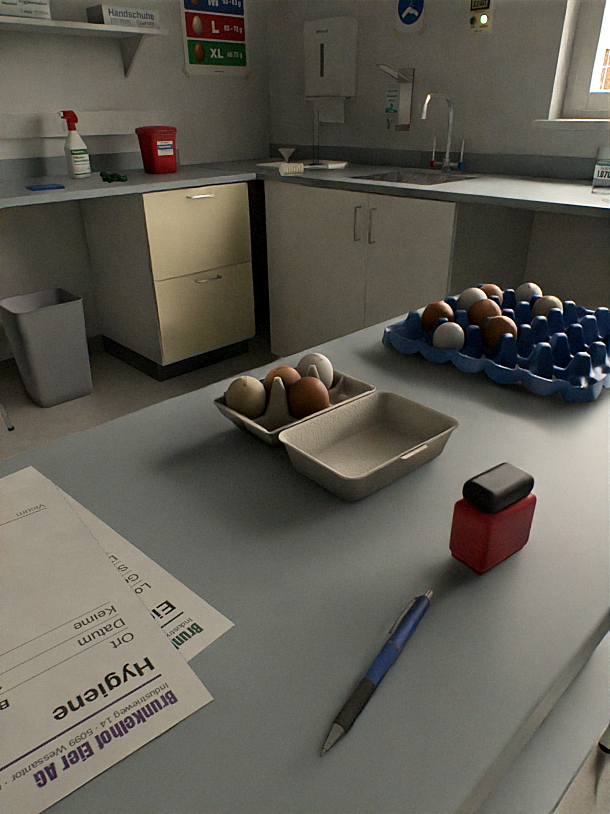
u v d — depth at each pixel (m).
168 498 0.521
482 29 2.380
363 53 2.844
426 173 2.611
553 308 0.835
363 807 0.289
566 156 2.334
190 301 2.709
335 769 0.306
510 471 0.427
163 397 2.674
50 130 2.595
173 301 2.646
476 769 0.305
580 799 1.109
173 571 0.439
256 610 0.404
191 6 2.896
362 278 2.480
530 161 2.422
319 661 0.366
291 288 2.857
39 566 0.443
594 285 2.391
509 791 0.796
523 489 0.418
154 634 0.384
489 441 0.603
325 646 0.376
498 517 0.410
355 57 2.848
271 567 0.441
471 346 0.770
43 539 0.471
